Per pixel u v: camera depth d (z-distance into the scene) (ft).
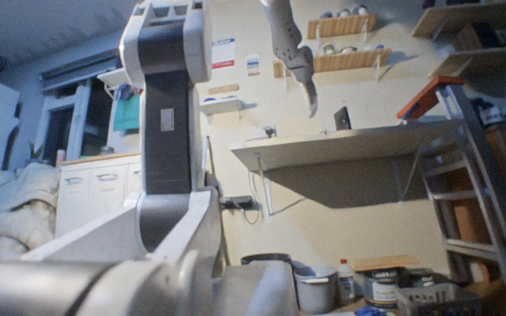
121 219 1.273
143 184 1.585
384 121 4.253
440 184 3.763
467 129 2.591
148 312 0.443
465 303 2.143
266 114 4.743
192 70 1.631
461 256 3.397
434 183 3.617
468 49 3.756
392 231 3.743
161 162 1.572
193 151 1.608
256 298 0.992
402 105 4.259
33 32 5.920
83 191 3.681
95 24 6.047
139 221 1.424
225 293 1.087
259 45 5.229
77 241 0.885
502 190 2.320
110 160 3.730
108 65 6.388
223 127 4.847
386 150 3.576
